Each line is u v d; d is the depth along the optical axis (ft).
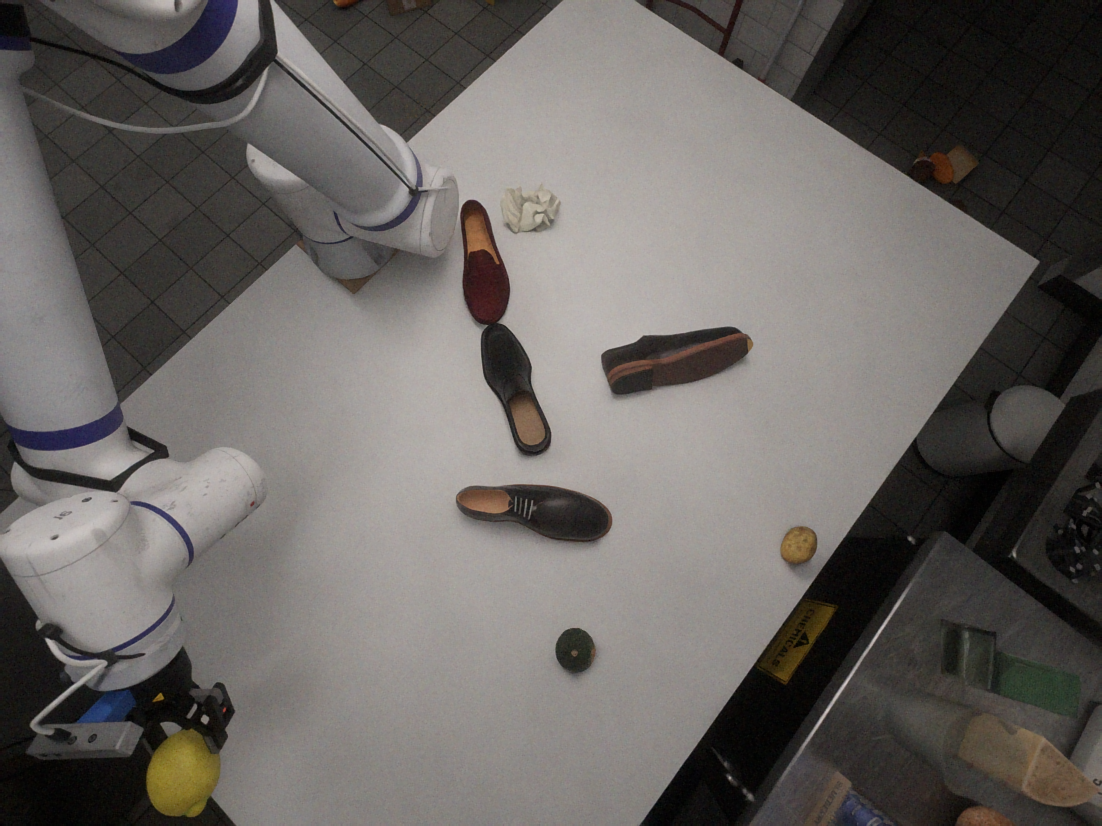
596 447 3.383
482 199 3.843
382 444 3.399
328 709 3.019
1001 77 7.450
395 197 2.558
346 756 2.960
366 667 3.073
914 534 5.913
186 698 1.930
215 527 1.985
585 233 3.767
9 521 3.298
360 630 3.123
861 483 3.312
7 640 3.282
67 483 1.894
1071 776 2.397
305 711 3.018
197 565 3.223
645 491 3.311
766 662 3.754
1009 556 3.181
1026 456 4.912
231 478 2.088
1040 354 6.426
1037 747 2.421
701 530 3.249
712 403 3.448
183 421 3.448
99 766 3.744
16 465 1.947
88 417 1.851
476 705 3.018
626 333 3.575
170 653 1.826
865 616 3.166
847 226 3.763
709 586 3.167
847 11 5.737
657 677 3.046
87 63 7.648
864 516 5.966
